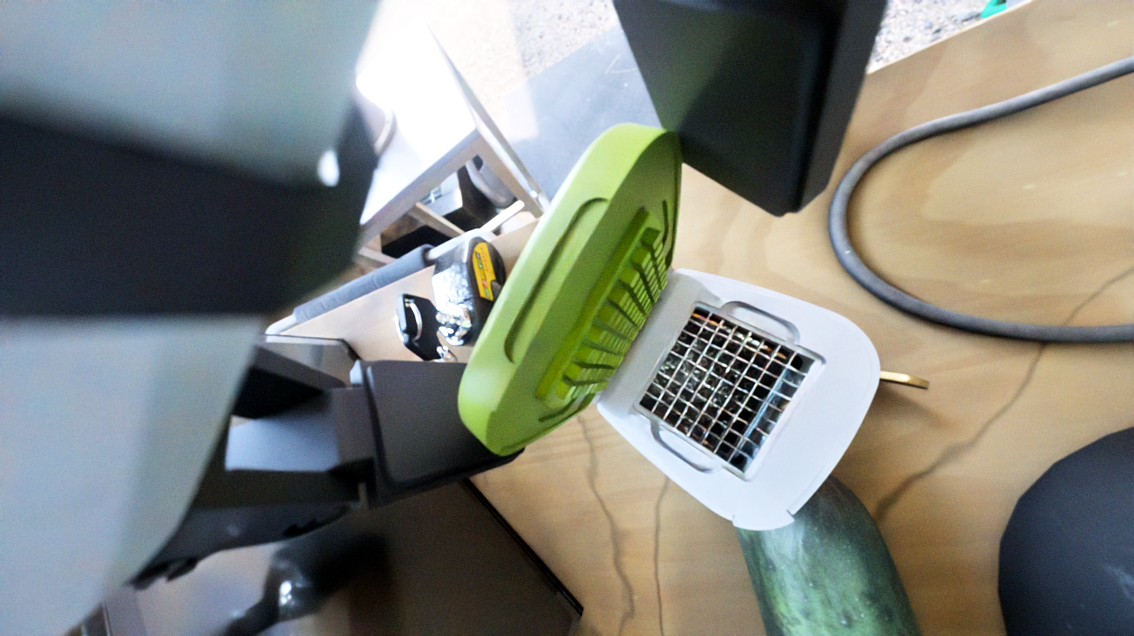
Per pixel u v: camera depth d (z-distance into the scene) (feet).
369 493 0.171
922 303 0.455
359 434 0.179
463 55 5.158
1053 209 0.434
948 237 0.471
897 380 0.429
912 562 0.434
